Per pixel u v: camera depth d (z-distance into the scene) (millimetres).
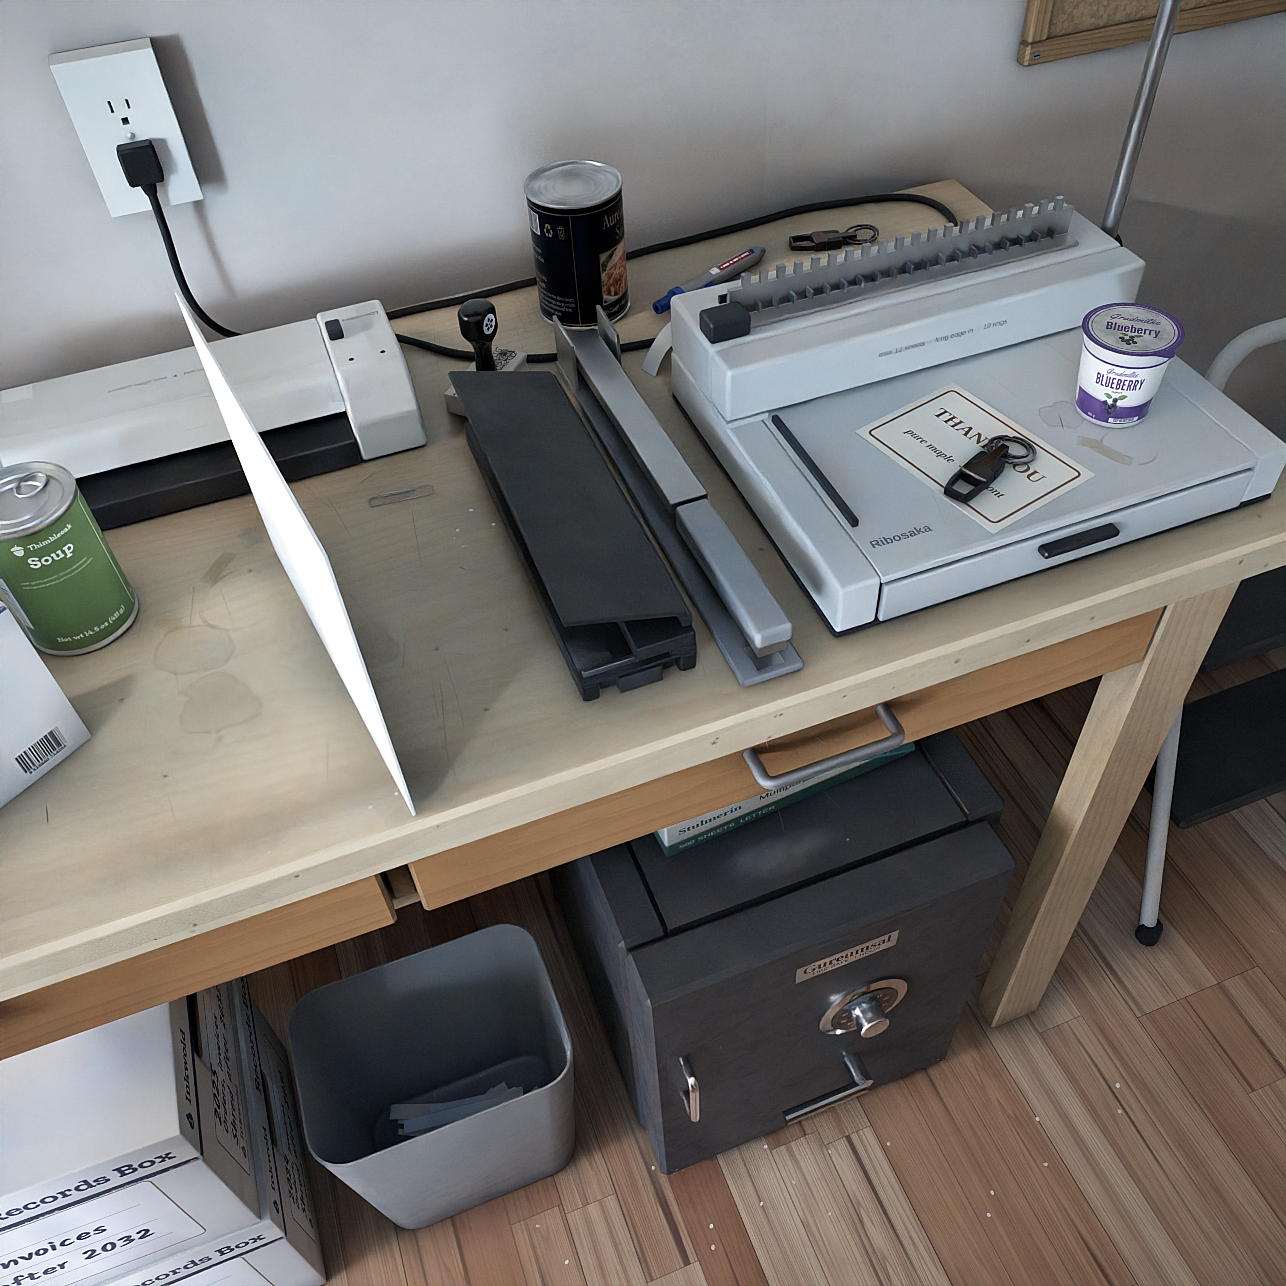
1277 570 1426
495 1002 1404
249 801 710
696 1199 1388
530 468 810
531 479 801
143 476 882
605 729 737
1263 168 1391
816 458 833
